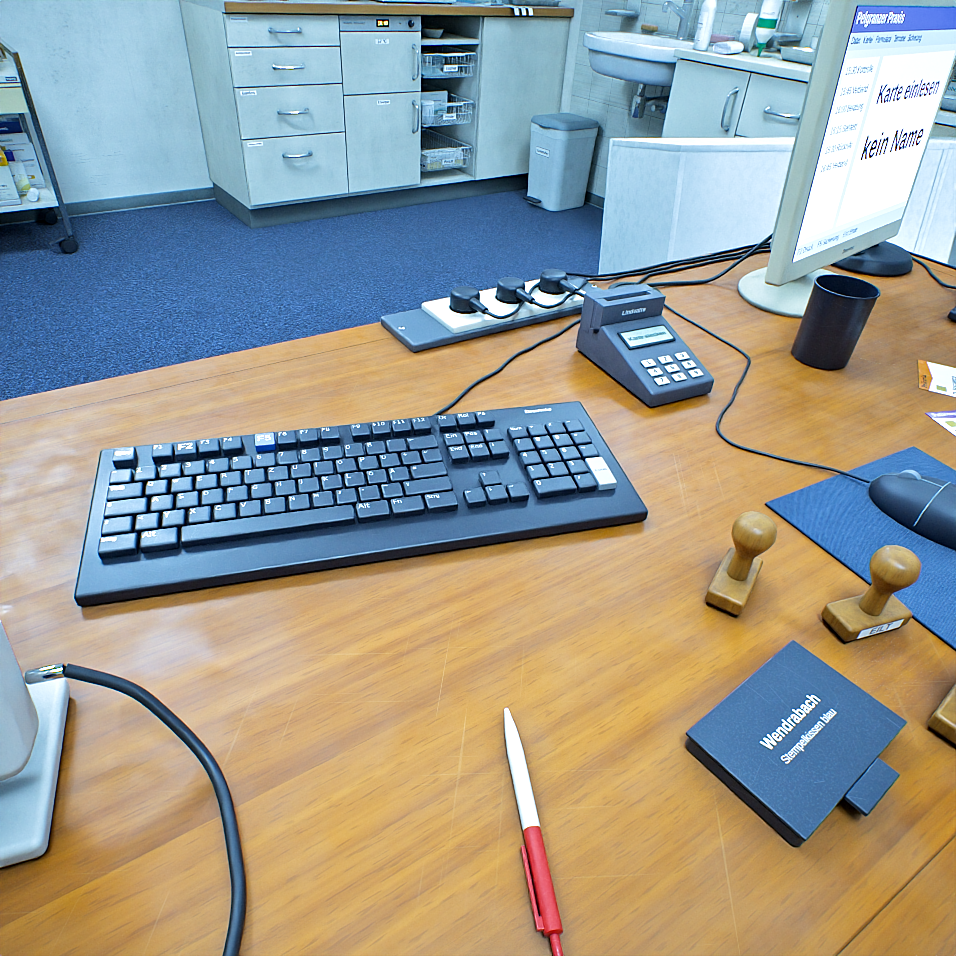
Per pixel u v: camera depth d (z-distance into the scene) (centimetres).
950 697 45.1
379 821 38.4
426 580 53.1
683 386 75.6
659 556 56.8
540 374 79.9
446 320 85.2
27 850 34.8
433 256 313.9
